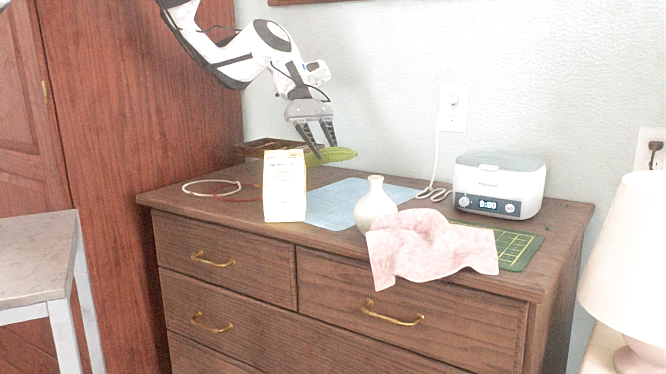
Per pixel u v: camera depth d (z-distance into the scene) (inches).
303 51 57.69
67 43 44.90
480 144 49.13
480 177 40.16
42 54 43.47
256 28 44.37
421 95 51.19
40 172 47.83
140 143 52.47
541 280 30.40
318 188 49.72
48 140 45.53
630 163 42.52
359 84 54.78
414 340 35.74
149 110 52.77
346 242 36.57
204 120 59.06
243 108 64.99
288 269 40.84
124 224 52.34
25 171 49.40
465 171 40.80
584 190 45.03
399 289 35.33
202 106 58.50
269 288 42.65
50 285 30.67
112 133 49.72
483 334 32.61
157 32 52.19
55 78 44.49
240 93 63.20
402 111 52.79
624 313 28.01
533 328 31.49
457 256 33.12
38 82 43.96
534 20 43.76
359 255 35.71
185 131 57.02
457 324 33.48
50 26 43.52
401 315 35.81
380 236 34.79
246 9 60.65
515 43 45.07
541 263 32.63
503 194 39.53
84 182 48.09
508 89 46.39
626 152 42.48
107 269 51.49
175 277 49.85
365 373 39.11
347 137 57.37
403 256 32.84
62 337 31.02
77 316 51.20
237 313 45.84
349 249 36.06
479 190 40.51
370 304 36.94
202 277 47.48
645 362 30.91
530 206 39.35
